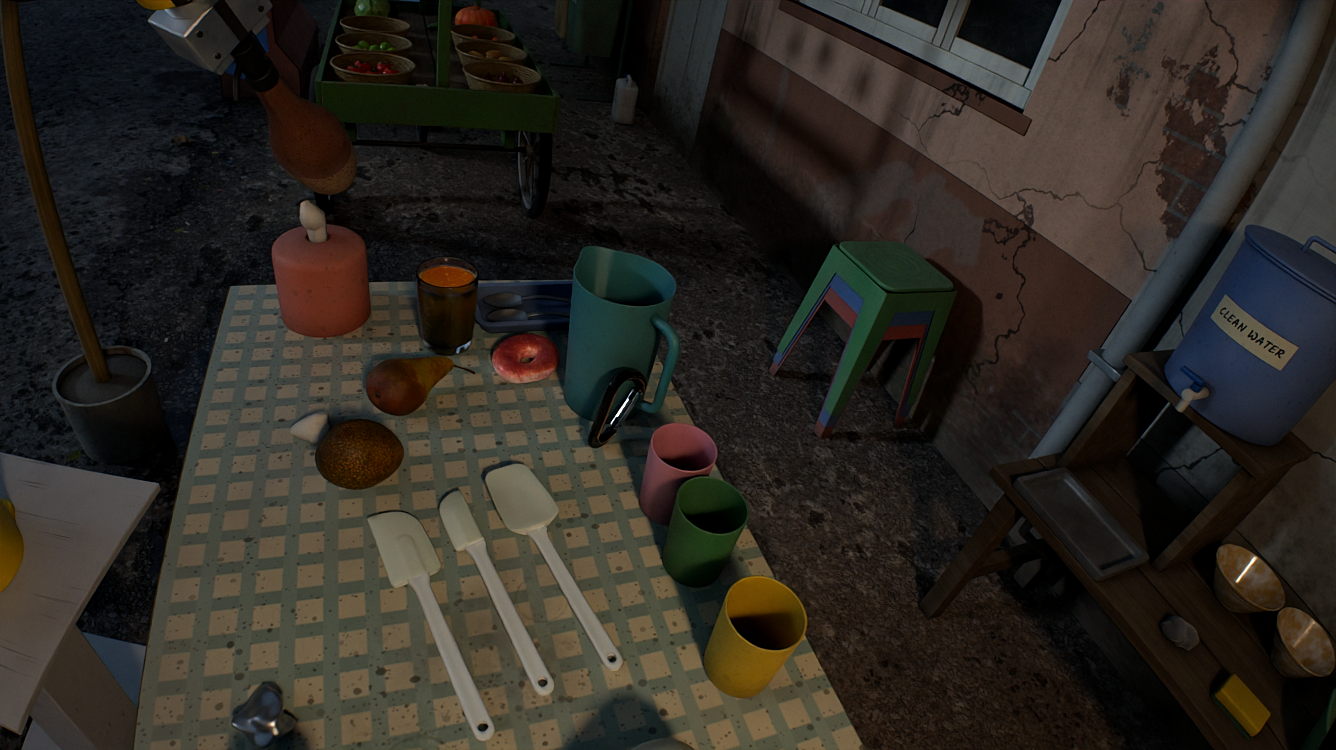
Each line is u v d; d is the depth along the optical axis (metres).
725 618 0.550
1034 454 1.688
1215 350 1.055
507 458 0.763
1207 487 1.330
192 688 0.490
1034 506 1.256
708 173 3.492
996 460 1.884
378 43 2.287
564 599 0.634
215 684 0.497
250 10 0.549
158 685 0.483
